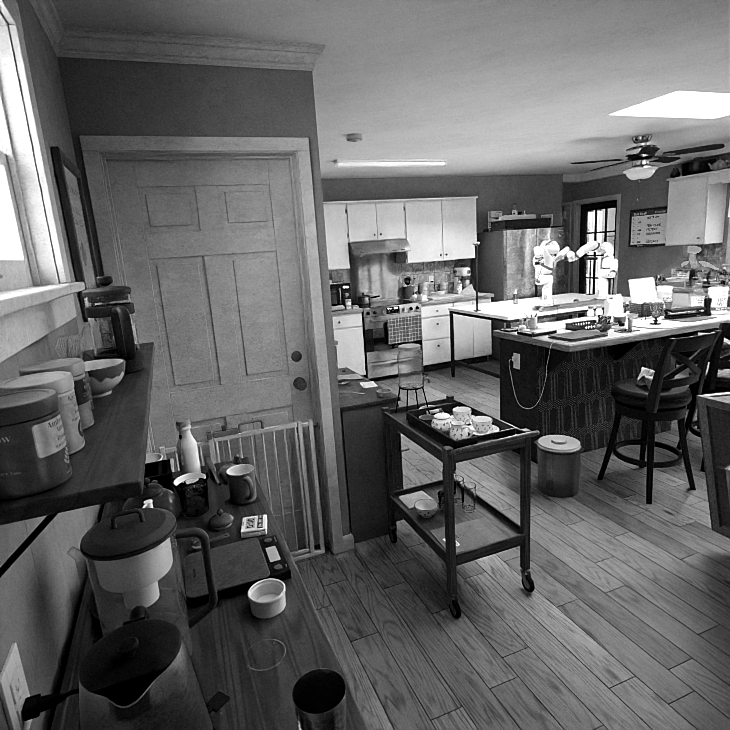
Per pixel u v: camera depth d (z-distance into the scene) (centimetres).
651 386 287.8
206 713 69.1
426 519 249.8
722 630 203.2
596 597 226.7
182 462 166.3
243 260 239.7
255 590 105.5
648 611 216.2
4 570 59.9
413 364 634.6
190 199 227.2
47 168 130.8
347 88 281.5
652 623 209.4
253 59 214.8
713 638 199.6
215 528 135.8
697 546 257.7
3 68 119.9
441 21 205.4
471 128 401.9
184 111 210.2
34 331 95.1
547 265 507.5
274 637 96.0
